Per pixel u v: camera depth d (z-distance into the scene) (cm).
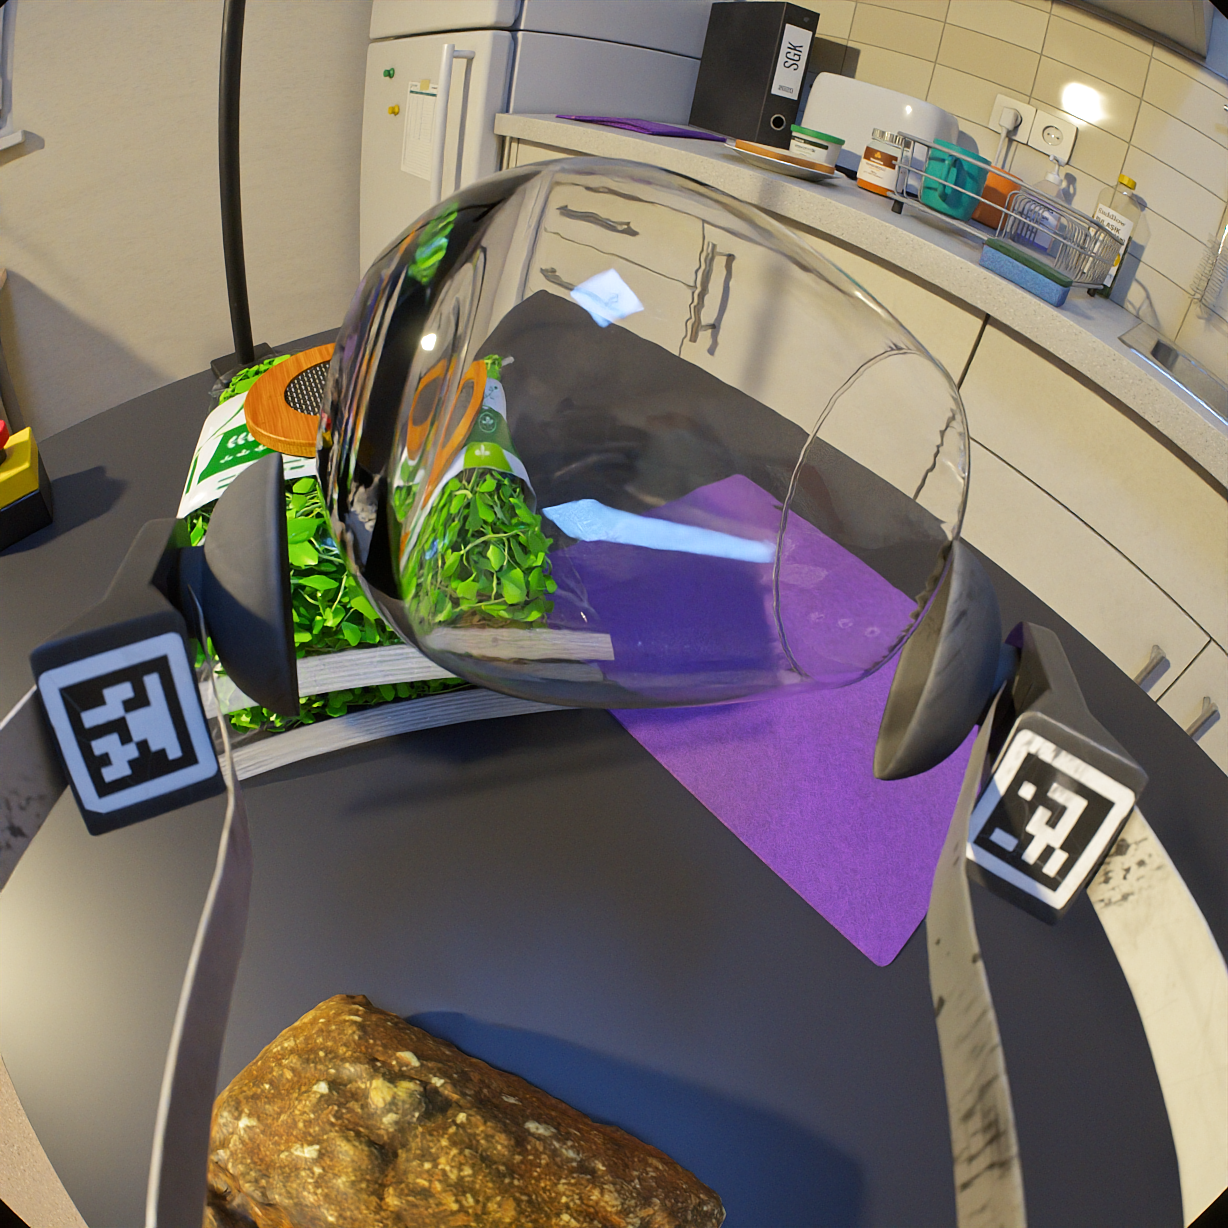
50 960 17.6
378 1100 13.2
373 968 22.0
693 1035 21.9
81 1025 16.2
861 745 32.7
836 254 66.1
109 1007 17.3
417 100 98.8
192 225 112.5
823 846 28.3
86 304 104.4
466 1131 13.1
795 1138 18.8
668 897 26.1
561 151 89.4
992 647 8.2
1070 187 75.4
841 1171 17.6
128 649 5.6
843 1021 22.6
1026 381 55.8
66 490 37.7
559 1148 13.7
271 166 116.2
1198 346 70.0
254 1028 18.9
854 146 85.9
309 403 26.3
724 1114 19.5
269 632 7.5
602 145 78.3
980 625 8.1
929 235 58.1
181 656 6.1
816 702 34.4
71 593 31.5
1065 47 59.1
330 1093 13.3
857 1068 21.0
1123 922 5.2
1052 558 61.2
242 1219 9.5
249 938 21.5
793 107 92.6
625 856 27.2
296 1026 16.4
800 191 61.5
